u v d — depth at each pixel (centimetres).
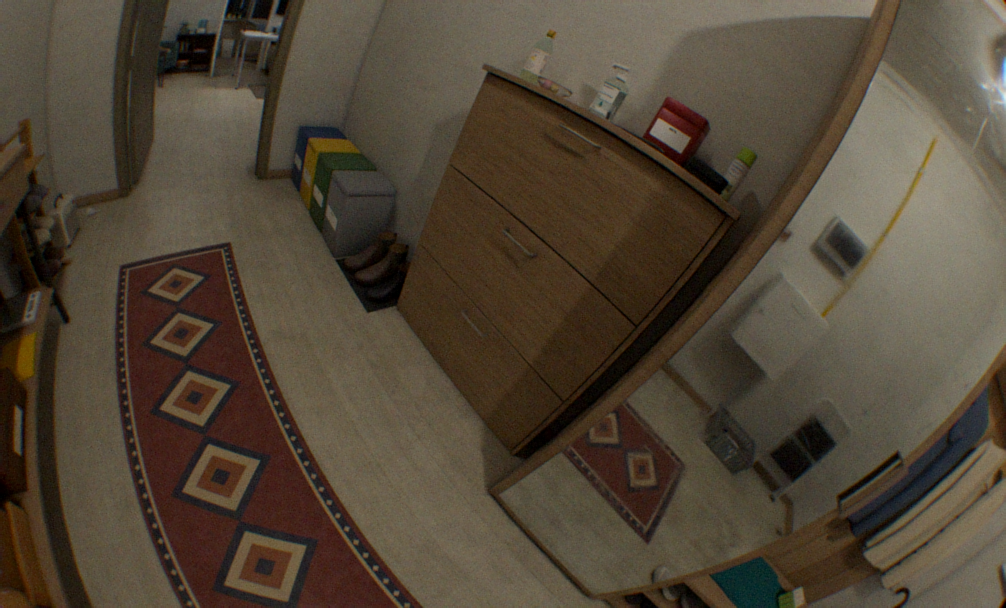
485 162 105.1
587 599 87.4
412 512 94.2
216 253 129.8
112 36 50.0
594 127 78.1
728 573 64.9
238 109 268.6
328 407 109.0
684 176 64.5
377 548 80.0
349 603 62.5
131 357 74.2
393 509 92.3
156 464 59.2
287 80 155.9
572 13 88.9
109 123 81.2
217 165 180.5
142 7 57.2
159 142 166.2
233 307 116.0
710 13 60.4
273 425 92.8
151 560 38.3
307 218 183.2
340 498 87.1
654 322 99.1
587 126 79.3
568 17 90.4
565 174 87.3
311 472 88.3
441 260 130.0
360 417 112.3
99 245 88.3
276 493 77.3
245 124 246.5
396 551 81.8
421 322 148.3
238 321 113.0
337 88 184.6
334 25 147.6
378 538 82.7
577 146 82.8
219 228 142.4
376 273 164.5
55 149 55.1
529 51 104.7
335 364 123.7
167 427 69.4
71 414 44.5
